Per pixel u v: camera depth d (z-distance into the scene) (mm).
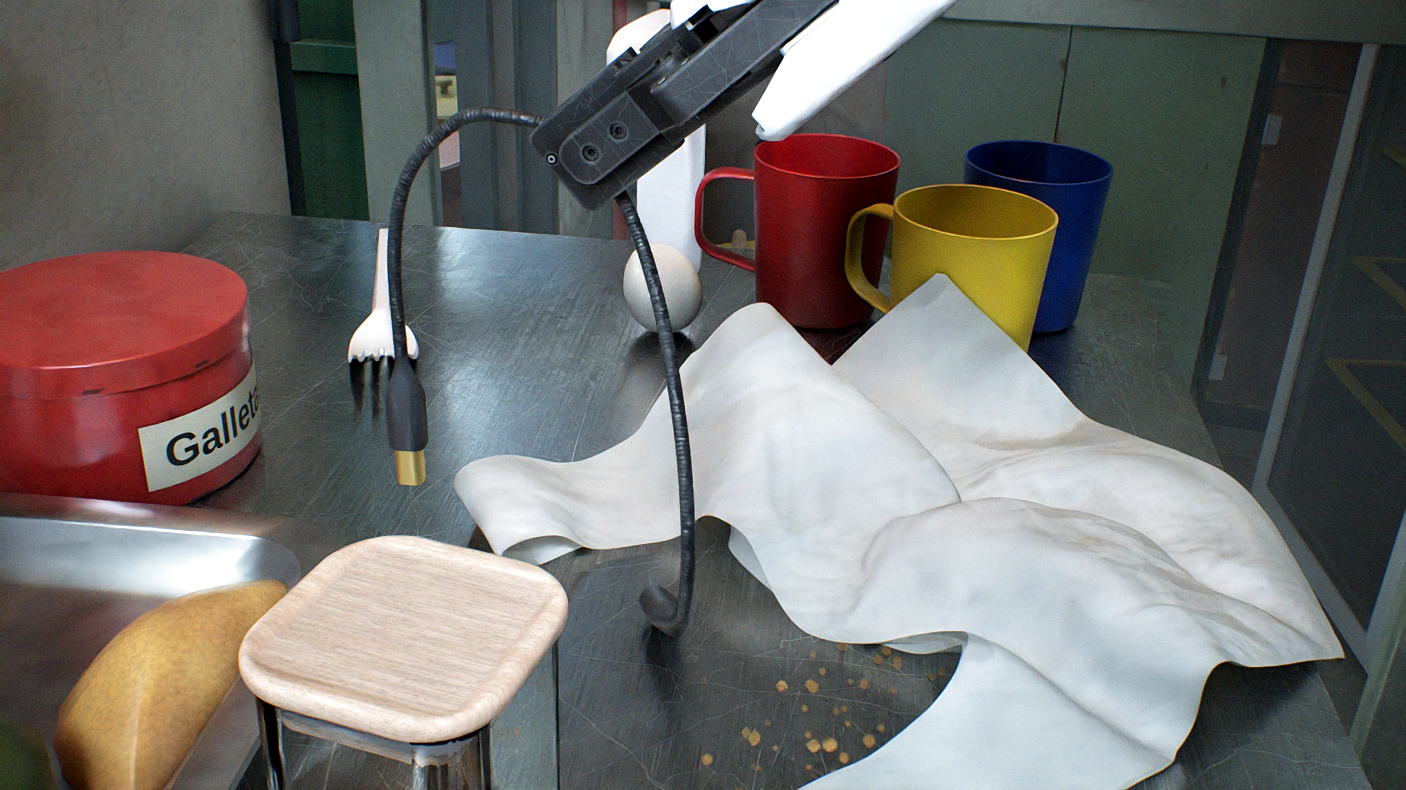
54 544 518
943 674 491
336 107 1970
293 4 944
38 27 681
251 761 439
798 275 739
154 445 551
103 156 751
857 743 456
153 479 557
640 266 712
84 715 429
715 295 794
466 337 731
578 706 468
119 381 532
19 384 524
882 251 751
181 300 581
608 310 769
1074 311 764
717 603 524
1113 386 705
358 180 2016
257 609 477
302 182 1040
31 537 519
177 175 837
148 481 556
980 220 709
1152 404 688
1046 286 742
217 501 577
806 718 467
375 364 698
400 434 491
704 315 768
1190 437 658
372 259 825
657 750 450
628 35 730
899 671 491
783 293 749
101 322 559
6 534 520
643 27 733
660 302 440
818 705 473
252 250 832
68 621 494
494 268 819
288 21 947
